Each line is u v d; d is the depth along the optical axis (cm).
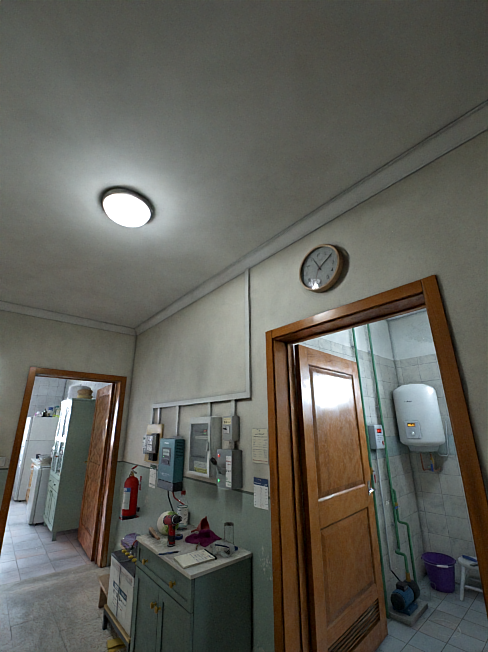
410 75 111.4
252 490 186.2
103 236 208.5
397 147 142.1
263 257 224.3
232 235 209.4
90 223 194.7
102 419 403.2
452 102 120.9
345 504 205.8
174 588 158.9
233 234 208.3
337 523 195.5
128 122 129.3
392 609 231.4
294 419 191.9
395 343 370.4
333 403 226.5
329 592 172.4
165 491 267.5
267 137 137.3
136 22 95.6
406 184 148.2
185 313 309.5
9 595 256.7
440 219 132.0
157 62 107.2
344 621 175.6
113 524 334.6
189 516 231.6
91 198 173.1
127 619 192.6
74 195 170.5
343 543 193.9
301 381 202.1
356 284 159.2
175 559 164.1
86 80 112.3
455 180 130.2
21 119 126.2
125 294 301.2
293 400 195.9
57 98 118.4
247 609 163.9
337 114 126.8
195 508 227.8
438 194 134.9
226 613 155.3
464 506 283.6
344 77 112.6
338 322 167.7
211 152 144.9
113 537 331.1
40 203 176.0
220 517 203.7
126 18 94.5
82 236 208.0
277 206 181.8
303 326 180.2
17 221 191.0
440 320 122.7
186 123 130.3
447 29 97.1
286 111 125.6
